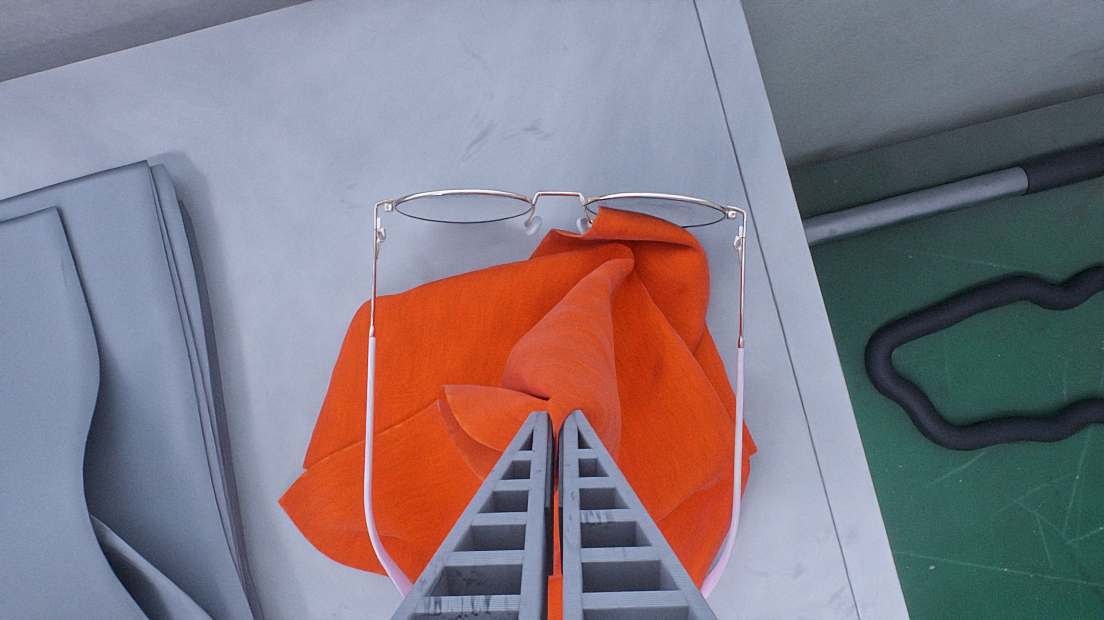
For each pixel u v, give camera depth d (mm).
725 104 314
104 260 303
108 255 303
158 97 325
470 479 294
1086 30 740
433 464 299
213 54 325
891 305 1054
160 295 301
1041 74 872
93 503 296
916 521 1033
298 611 307
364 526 293
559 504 153
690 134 314
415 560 305
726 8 317
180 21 361
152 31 364
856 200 1067
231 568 292
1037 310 1046
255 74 324
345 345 303
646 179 313
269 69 323
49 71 328
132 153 323
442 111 319
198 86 324
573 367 207
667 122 315
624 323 297
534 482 160
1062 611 1016
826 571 299
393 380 303
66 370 294
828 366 305
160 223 305
